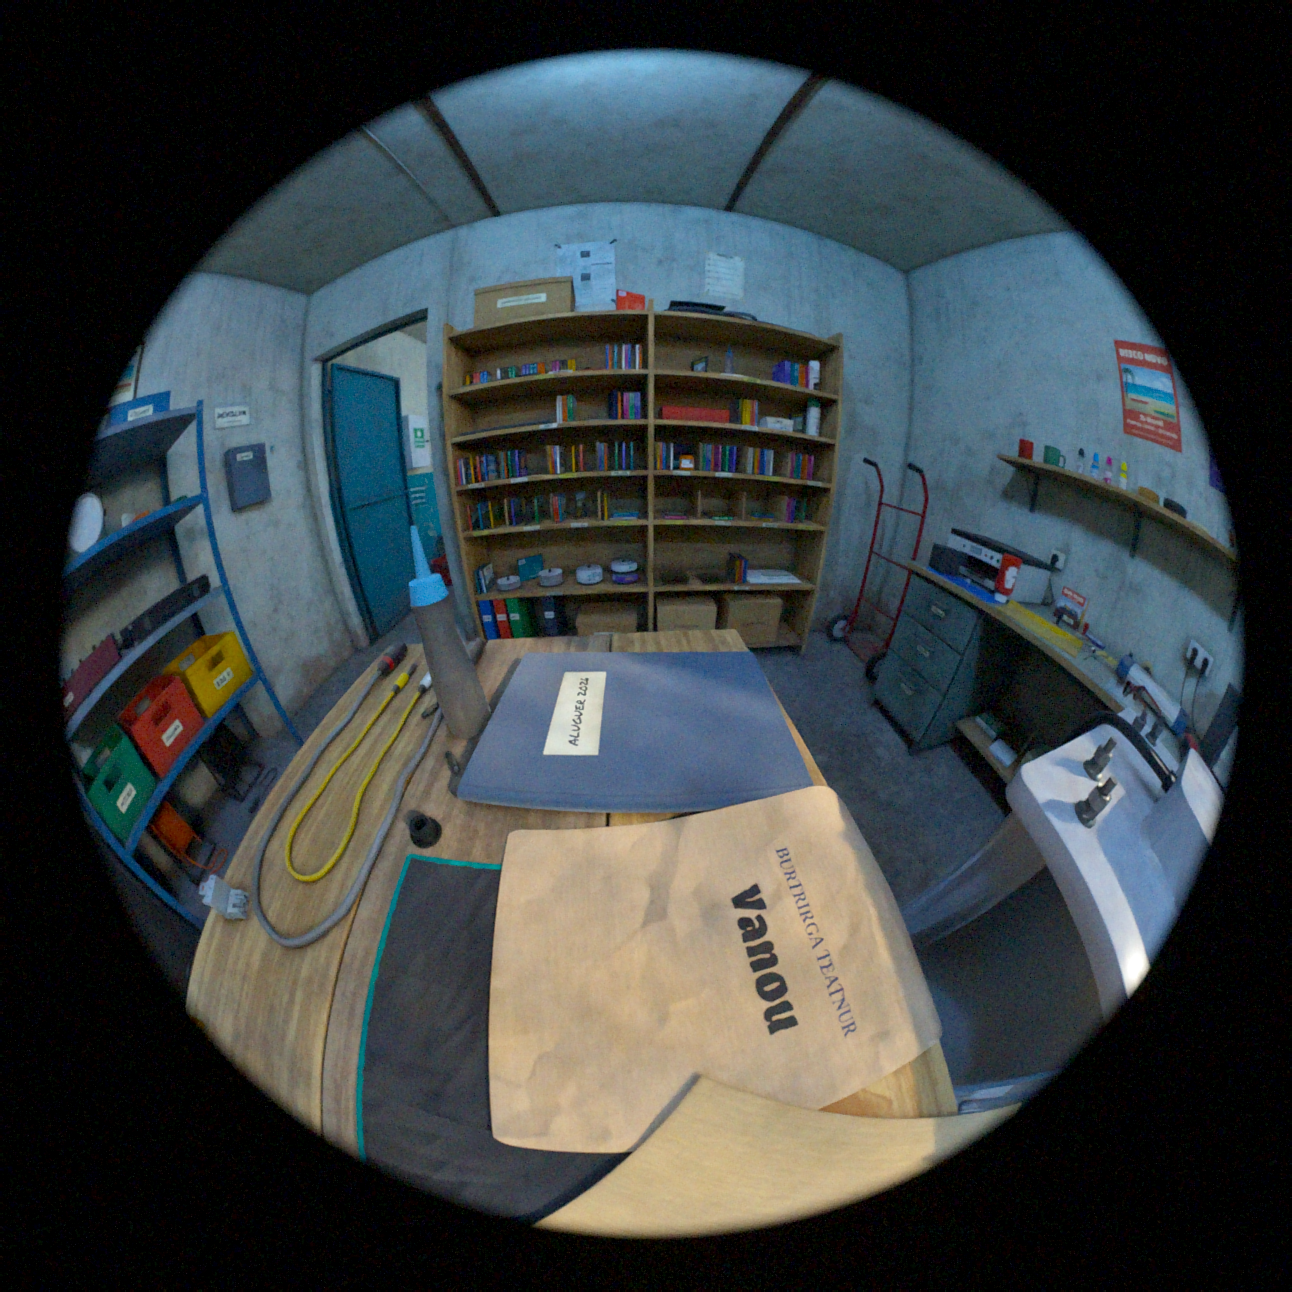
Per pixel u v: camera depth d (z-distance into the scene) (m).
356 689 0.380
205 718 0.503
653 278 1.071
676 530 1.756
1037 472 0.714
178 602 0.389
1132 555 0.352
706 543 1.804
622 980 0.142
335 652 1.702
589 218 0.829
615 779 0.266
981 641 0.874
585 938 0.165
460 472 1.265
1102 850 0.064
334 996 0.079
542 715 0.333
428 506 2.886
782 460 1.451
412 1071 0.057
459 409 1.190
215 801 0.561
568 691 0.368
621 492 1.632
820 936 0.157
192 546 0.548
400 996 0.102
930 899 0.220
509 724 0.319
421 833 0.206
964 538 0.993
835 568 1.945
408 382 2.098
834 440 1.295
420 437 2.351
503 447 1.448
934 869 0.726
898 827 0.899
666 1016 0.121
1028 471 0.777
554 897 0.189
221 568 0.562
